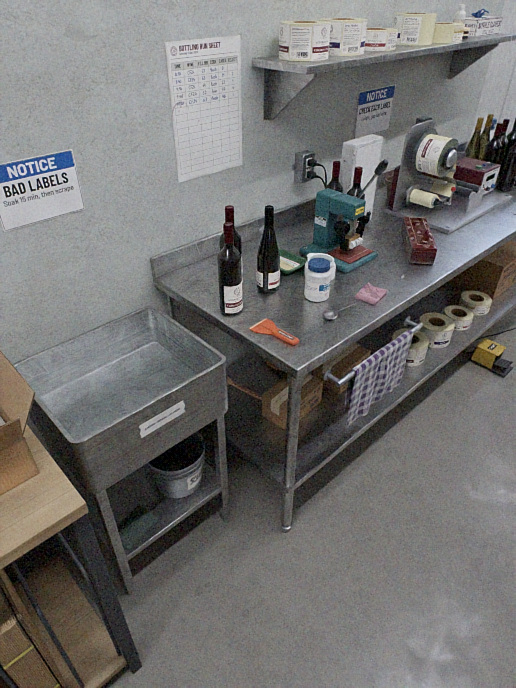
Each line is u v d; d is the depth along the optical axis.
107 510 1.458
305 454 1.894
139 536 1.695
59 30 1.248
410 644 1.628
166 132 1.584
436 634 1.653
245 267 1.855
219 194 1.852
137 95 1.463
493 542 1.921
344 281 1.767
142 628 1.670
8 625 1.110
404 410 2.507
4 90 1.224
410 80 2.348
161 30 1.426
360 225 1.865
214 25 1.532
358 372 1.507
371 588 1.778
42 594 1.665
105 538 1.694
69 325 1.659
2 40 1.176
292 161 2.043
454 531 1.959
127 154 1.526
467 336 2.512
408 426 2.417
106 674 1.473
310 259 1.797
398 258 1.911
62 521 1.003
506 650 1.613
